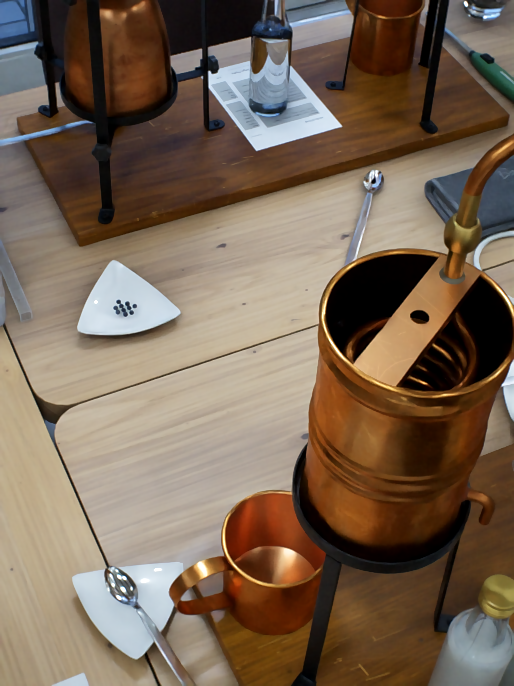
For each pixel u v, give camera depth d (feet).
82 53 4.330
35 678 3.354
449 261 2.473
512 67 5.531
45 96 5.225
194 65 5.434
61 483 3.815
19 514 3.728
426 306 2.454
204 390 4.108
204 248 4.599
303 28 5.681
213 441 3.957
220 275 4.500
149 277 4.477
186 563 3.632
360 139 5.005
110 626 3.451
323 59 5.398
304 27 5.687
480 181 2.293
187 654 3.425
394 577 3.555
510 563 3.606
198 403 4.067
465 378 2.469
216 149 4.918
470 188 2.311
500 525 3.699
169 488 3.820
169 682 3.363
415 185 4.914
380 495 2.598
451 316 2.465
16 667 3.375
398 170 4.976
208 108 4.907
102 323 4.278
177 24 6.987
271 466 3.897
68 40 4.370
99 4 3.930
